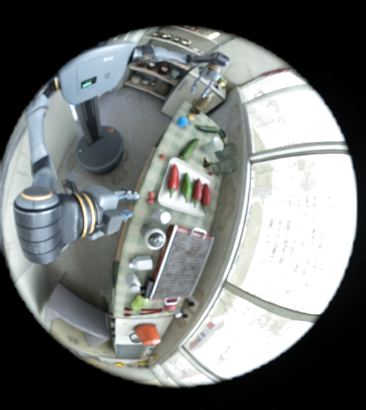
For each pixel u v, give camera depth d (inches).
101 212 5.12
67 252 31.52
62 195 3.18
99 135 28.63
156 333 14.99
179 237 17.25
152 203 17.69
